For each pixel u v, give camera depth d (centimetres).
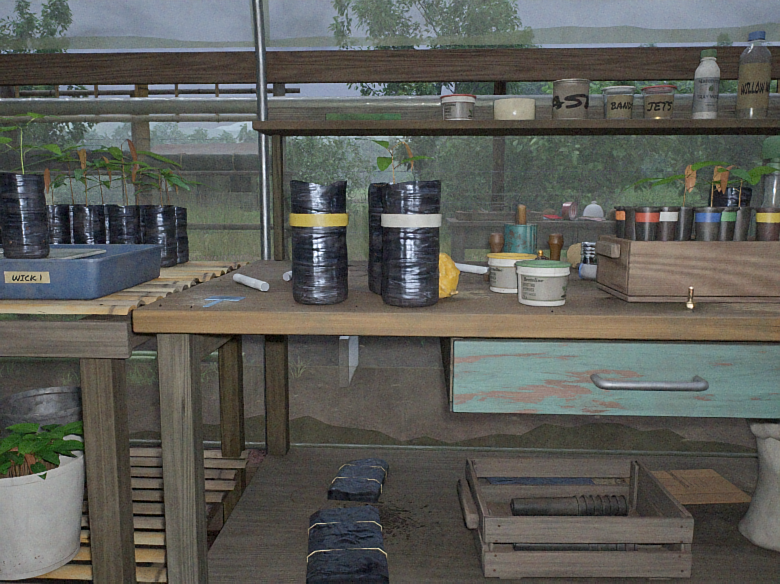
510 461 139.0
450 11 2011.4
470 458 139.2
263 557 123.3
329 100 178.6
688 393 93.3
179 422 100.2
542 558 114.3
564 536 113.7
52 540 117.8
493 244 126.9
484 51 170.5
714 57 152.1
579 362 93.6
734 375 92.6
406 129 150.5
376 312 94.1
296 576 117.2
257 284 114.2
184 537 102.7
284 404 170.0
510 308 97.3
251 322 95.0
